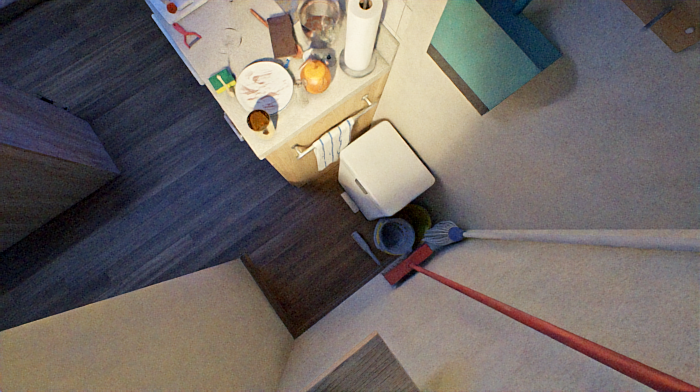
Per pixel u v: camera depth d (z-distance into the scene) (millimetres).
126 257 1698
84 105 1851
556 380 399
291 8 950
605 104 465
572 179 613
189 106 1860
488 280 758
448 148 968
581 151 554
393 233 1586
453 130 876
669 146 426
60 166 1429
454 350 599
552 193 689
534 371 433
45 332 512
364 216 1722
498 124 698
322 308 1665
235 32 936
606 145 505
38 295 1657
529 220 834
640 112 431
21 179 1347
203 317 958
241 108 893
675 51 348
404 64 879
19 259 1688
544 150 629
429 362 619
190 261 1699
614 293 462
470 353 559
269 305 1560
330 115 966
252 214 1750
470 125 792
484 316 633
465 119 794
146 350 675
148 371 644
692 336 337
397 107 1098
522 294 614
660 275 436
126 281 1676
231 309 1161
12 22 1943
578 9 416
